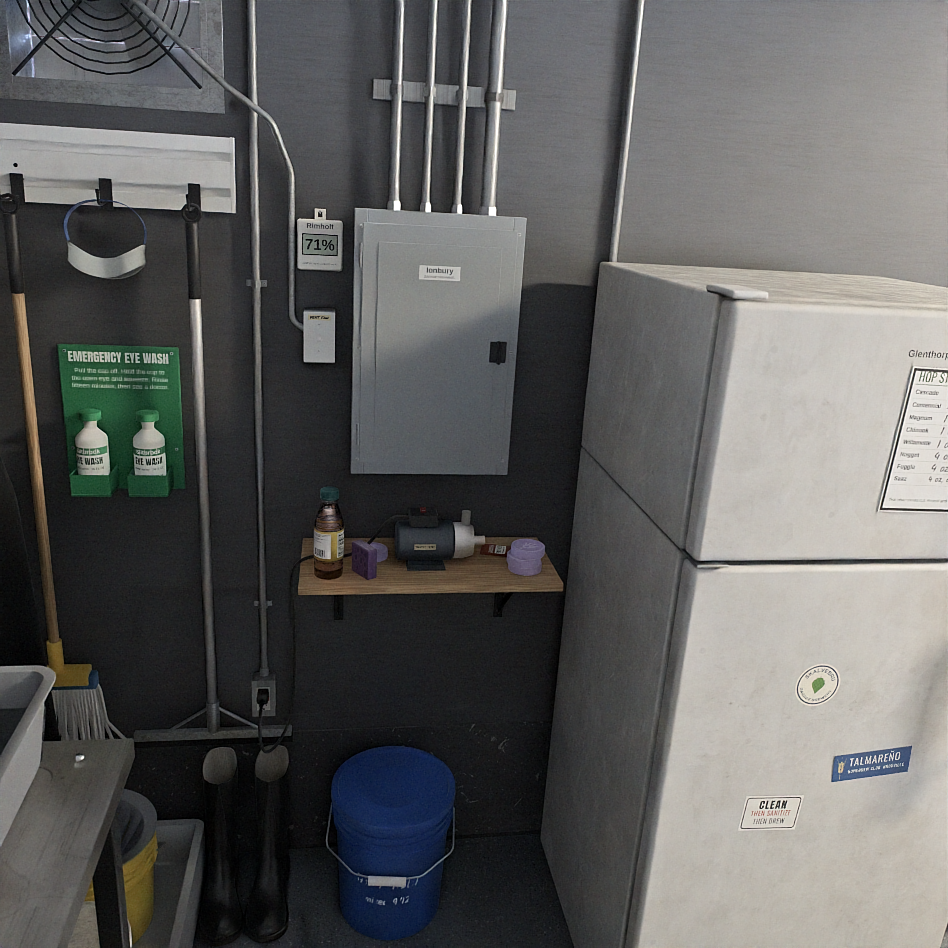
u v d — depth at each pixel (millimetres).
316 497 2075
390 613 2205
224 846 2148
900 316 1320
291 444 2023
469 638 2265
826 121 1972
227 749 2207
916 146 2024
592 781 1941
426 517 1946
